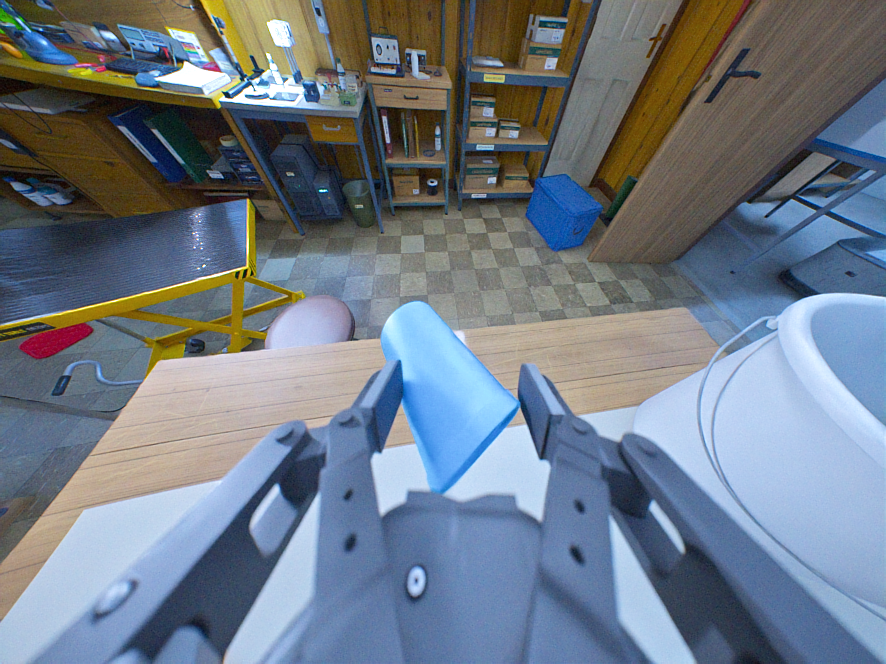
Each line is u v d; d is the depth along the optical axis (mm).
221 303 1420
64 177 1408
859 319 281
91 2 1292
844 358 309
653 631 308
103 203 1512
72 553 313
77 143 1298
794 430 230
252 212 939
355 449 62
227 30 1315
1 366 1147
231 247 786
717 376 312
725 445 282
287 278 1572
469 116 1748
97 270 689
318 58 1609
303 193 1639
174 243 774
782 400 239
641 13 1714
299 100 1286
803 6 957
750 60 1048
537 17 1443
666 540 61
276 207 1827
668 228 1690
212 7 1239
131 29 1262
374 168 2173
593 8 1381
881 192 2843
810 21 988
